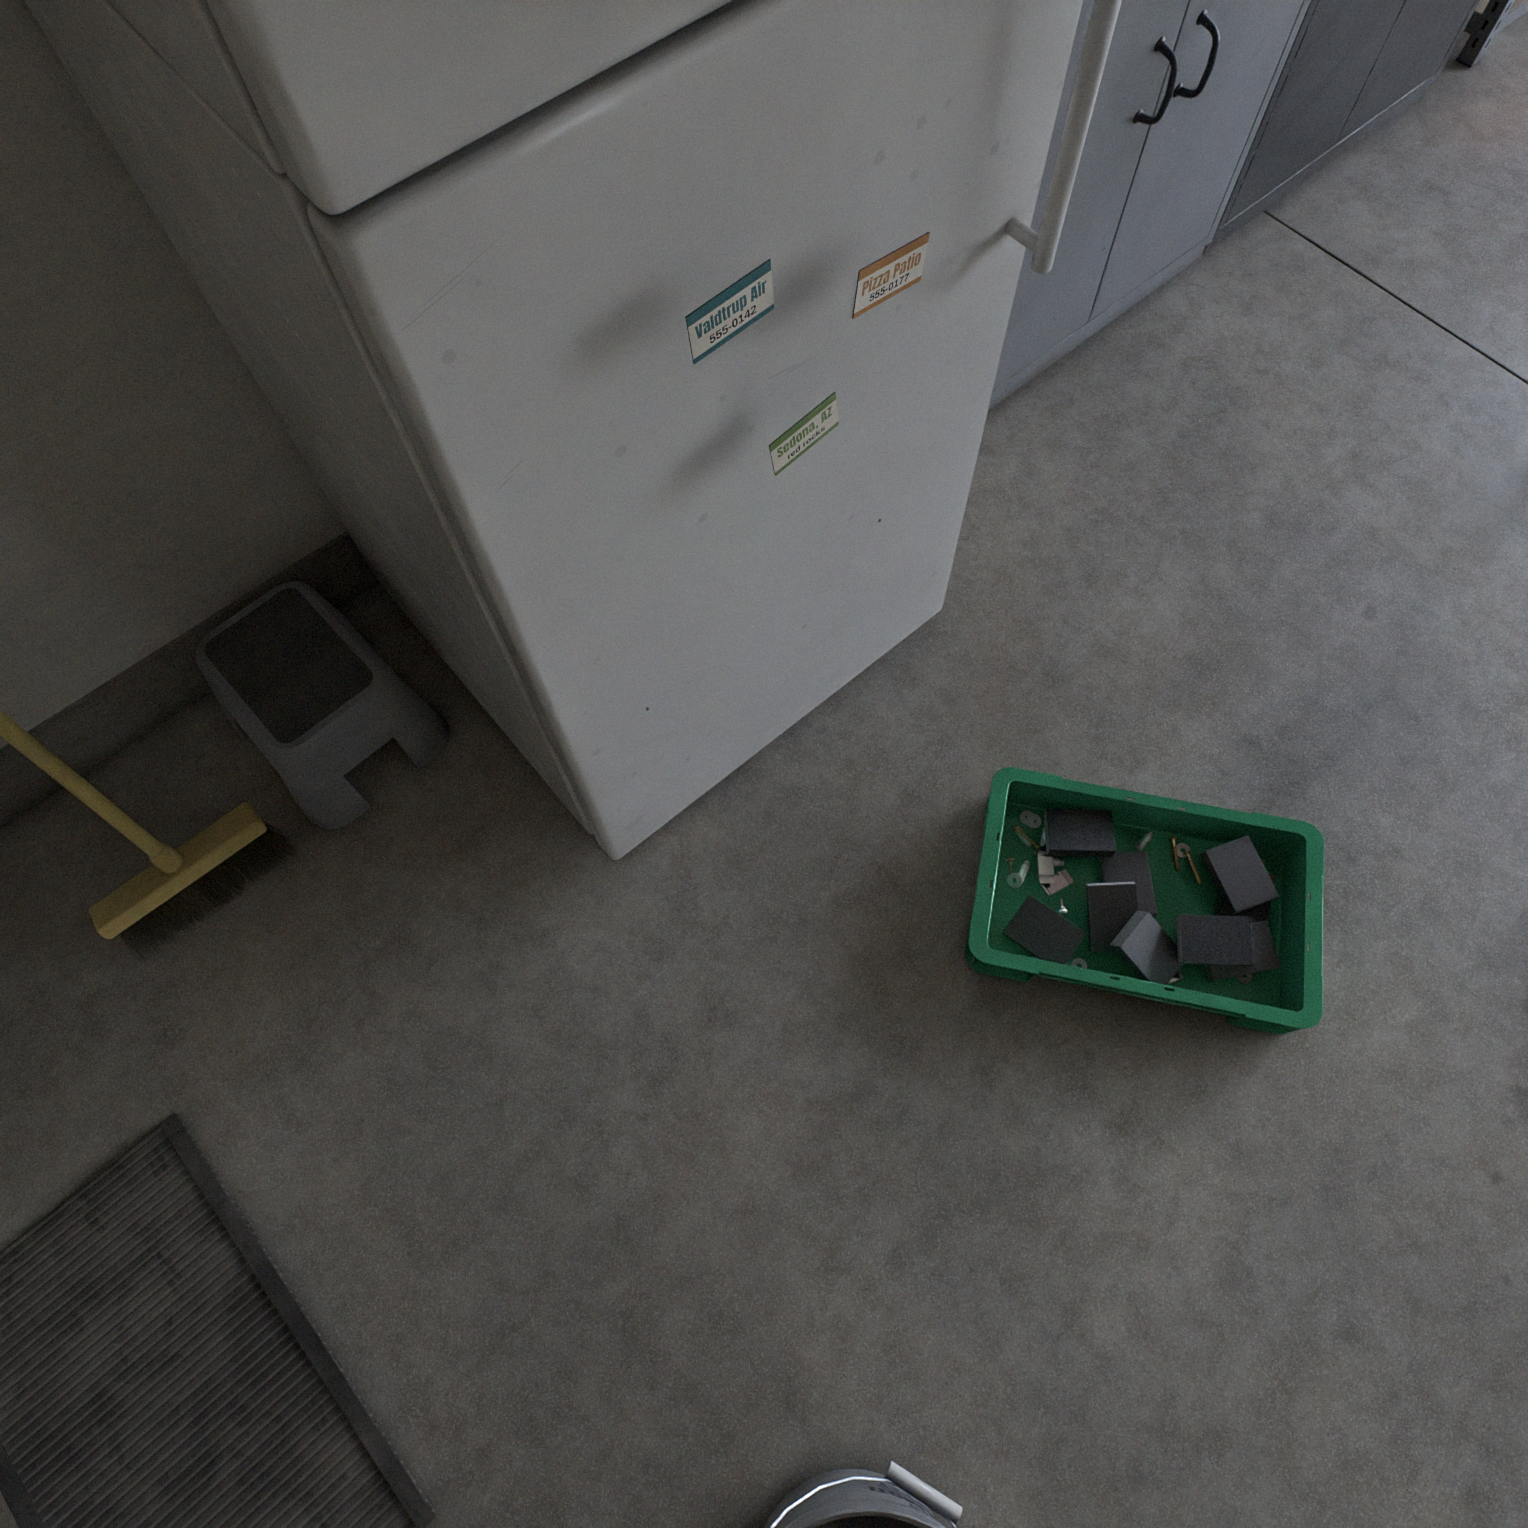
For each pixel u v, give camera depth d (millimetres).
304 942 1690
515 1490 1386
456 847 1750
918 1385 1423
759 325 980
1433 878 1689
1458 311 2171
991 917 1678
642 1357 1444
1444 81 2457
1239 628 1882
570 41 663
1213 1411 1403
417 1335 1461
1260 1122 1547
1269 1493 1365
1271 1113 1552
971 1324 1451
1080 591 1921
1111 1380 1420
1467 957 1637
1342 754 1780
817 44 793
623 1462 1395
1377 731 1795
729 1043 1611
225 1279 1485
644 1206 1521
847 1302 1465
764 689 1587
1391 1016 1604
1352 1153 1527
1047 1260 1480
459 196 688
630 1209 1520
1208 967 1607
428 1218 1521
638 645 1247
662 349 916
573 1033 1622
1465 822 1726
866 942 1669
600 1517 1371
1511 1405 1398
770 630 1456
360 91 601
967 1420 1405
